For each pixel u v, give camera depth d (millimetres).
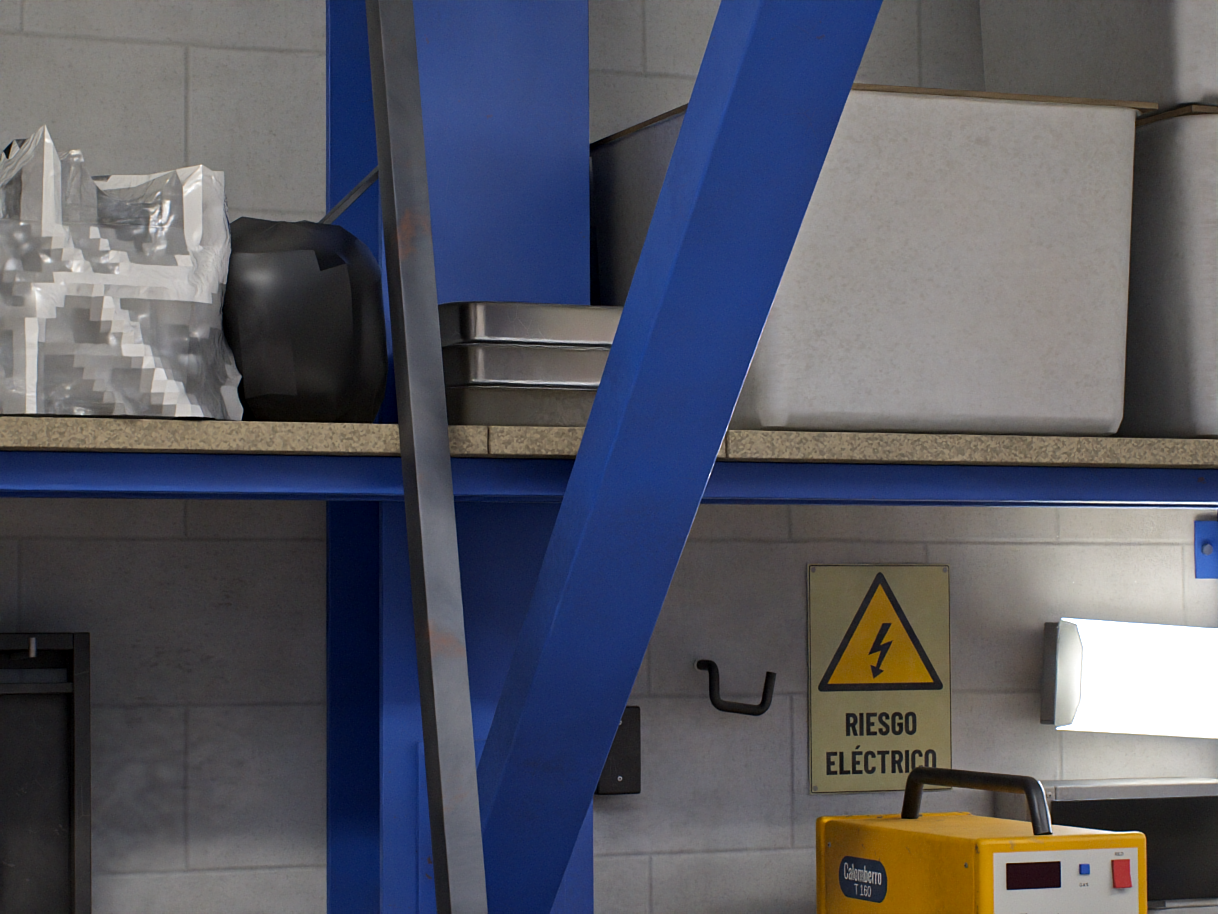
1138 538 4151
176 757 3638
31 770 3536
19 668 3562
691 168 2854
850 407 3352
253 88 3718
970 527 4055
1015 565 4077
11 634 3504
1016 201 3426
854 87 3347
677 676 3886
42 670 3584
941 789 4015
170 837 3630
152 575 3639
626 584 3170
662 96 3921
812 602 3959
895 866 3575
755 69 2762
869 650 3986
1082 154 3456
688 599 3897
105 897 3597
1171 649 4002
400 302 3109
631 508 3097
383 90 3164
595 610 3183
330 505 3699
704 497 3293
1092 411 3462
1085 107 3456
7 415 3042
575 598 3163
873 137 3362
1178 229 3550
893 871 3579
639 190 3631
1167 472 3510
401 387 3102
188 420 3032
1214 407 3527
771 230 2898
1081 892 3420
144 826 3619
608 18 3899
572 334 3332
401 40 3182
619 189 3691
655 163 3580
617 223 3702
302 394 3118
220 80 3703
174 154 3677
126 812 3612
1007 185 3422
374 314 3156
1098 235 3464
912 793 3750
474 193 3562
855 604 3982
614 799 3845
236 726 3667
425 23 3551
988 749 4047
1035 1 3843
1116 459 3418
